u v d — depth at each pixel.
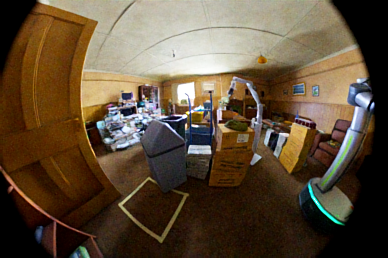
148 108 4.023
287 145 0.586
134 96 3.467
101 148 1.460
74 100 0.208
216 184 0.756
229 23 0.612
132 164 1.171
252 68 2.280
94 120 1.677
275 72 1.676
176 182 0.796
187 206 0.539
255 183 0.591
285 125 1.366
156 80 4.826
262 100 3.298
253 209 0.288
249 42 0.938
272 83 2.485
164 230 0.254
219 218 0.342
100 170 0.396
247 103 3.793
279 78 1.782
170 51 1.877
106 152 1.348
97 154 1.157
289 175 0.340
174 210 0.488
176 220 0.372
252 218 0.205
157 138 0.595
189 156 0.885
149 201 0.560
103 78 1.751
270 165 0.738
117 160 1.181
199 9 0.431
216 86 4.316
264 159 0.935
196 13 0.526
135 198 0.550
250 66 2.177
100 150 1.356
